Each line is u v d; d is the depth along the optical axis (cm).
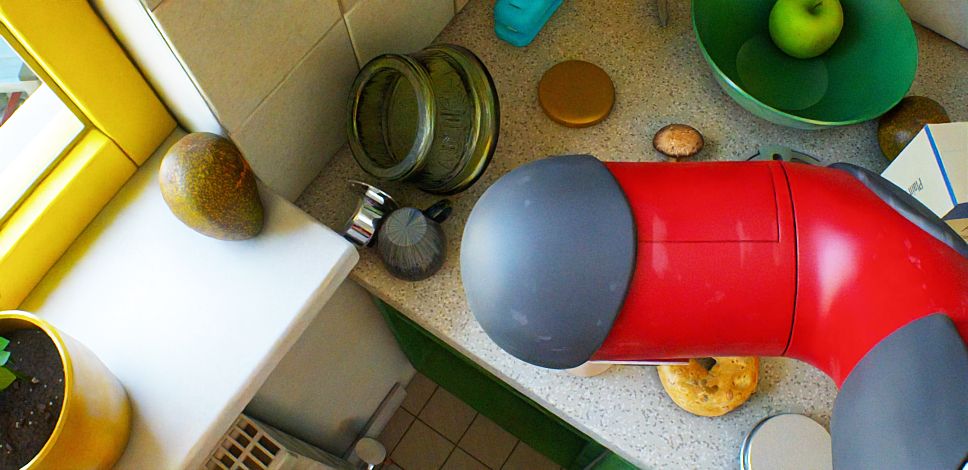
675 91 74.1
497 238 27.9
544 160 30.3
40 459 39.9
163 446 50.8
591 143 71.6
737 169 28.6
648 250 27.1
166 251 58.1
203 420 51.7
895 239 23.6
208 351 54.1
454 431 145.2
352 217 63.4
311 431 110.8
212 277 56.9
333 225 68.6
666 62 75.8
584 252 27.0
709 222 26.9
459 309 64.3
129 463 50.2
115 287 56.8
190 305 55.9
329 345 99.0
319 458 91.6
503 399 134.5
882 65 69.0
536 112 73.5
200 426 51.4
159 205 60.2
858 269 24.1
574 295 27.0
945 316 19.5
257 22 51.4
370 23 65.0
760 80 73.7
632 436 58.6
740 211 26.9
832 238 25.3
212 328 55.0
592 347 27.9
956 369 17.7
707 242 26.7
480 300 28.7
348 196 70.0
